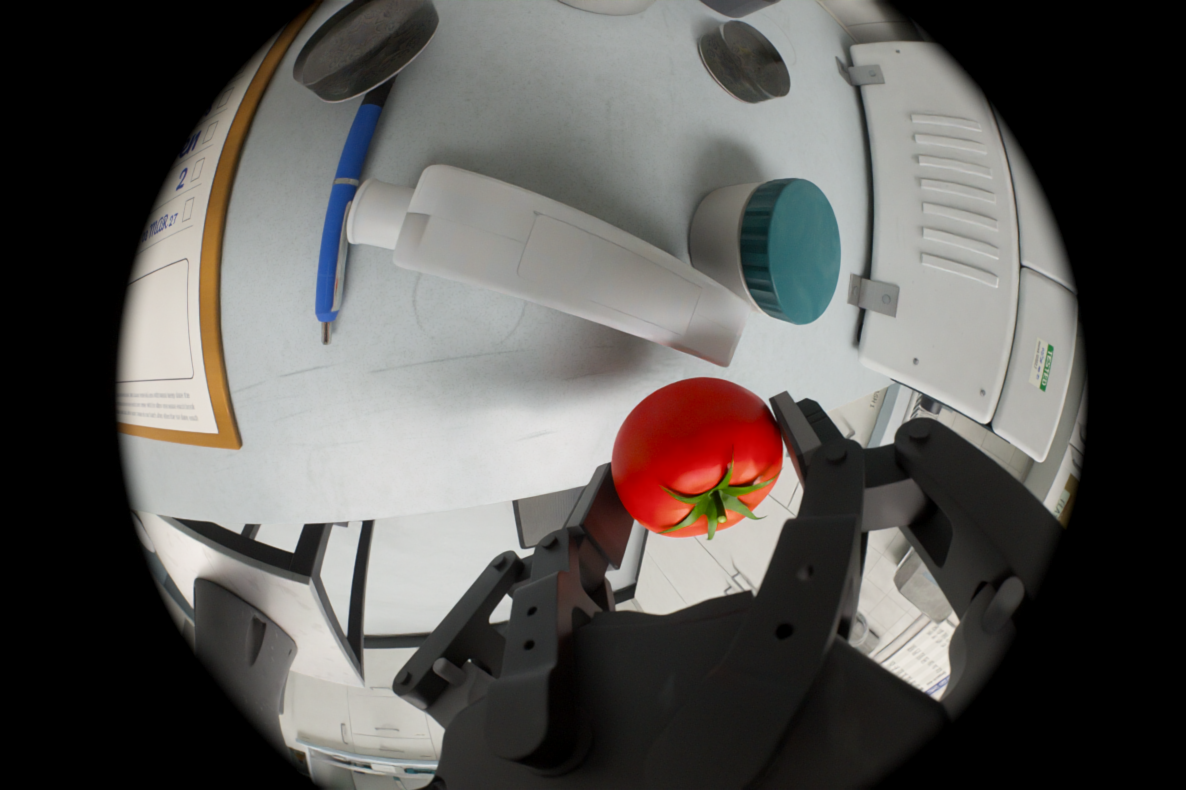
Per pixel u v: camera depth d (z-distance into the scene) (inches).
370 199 2.25
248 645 4.66
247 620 5.77
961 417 22.15
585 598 2.52
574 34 2.92
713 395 3.34
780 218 3.70
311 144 2.16
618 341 5.59
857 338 9.86
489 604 2.74
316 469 3.97
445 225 2.32
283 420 3.44
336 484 4.23
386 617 46.87
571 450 6.05
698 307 3.75
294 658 8.15
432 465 4.97
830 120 5.59
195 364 1.99
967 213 3.65
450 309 4.23
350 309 3.54
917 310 6.70
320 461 3.98
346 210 2.73
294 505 3.88
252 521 3.39
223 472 2.84
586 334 5.30
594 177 4.29
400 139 2.87
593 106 3.74
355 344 3.75
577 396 5.67
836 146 6.05
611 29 3.02
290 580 8.10
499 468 5.55
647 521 3.64
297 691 20.69
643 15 2.96
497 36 2.53
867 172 7.13
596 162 4.20
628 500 3.64
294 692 21.50
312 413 3.70
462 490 5.39
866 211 7.72
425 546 45.05
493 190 2.36
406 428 4.55
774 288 4.13
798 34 3.82
